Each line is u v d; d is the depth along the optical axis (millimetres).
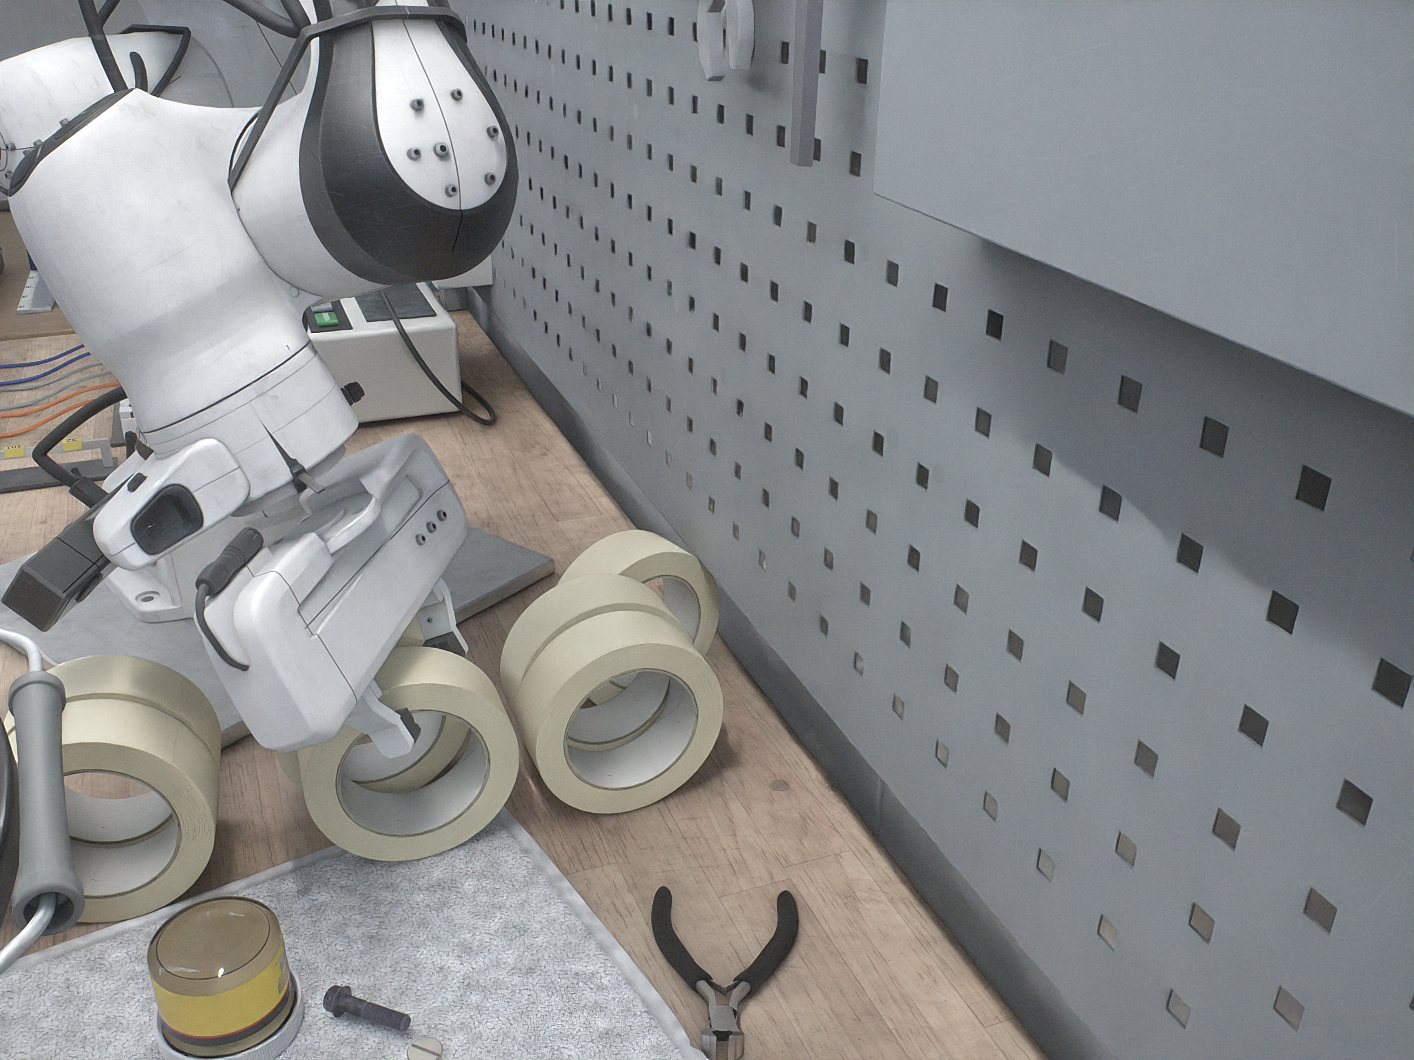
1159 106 306
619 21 788
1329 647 332
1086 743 441
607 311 903
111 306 526
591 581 742
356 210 516
